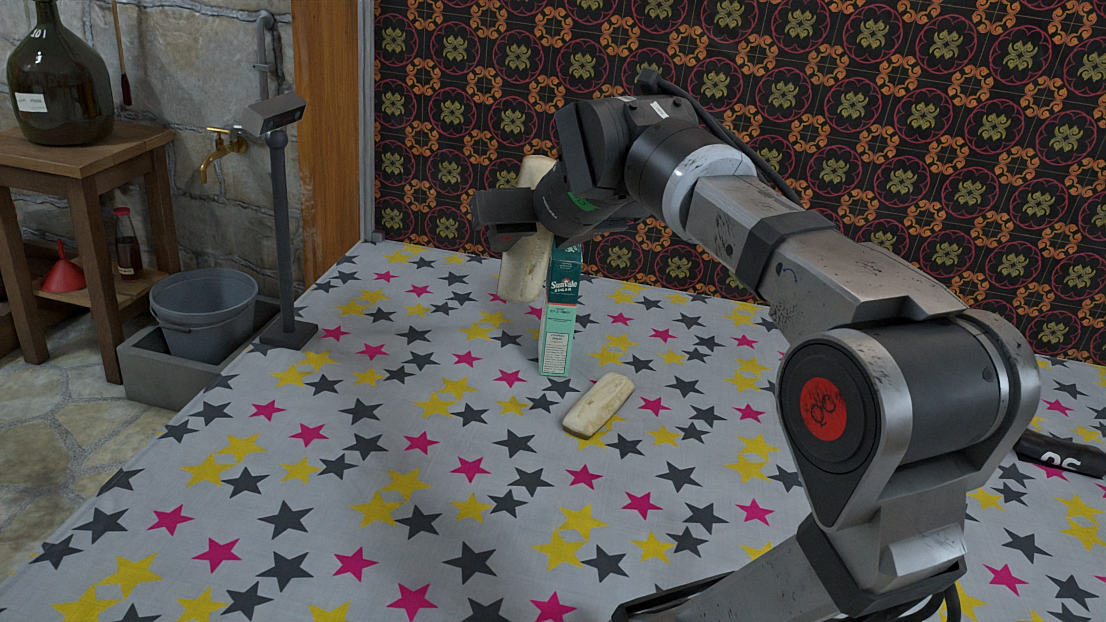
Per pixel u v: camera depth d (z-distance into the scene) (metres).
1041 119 1.095
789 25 1.106
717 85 1.164
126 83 2.171
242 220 2.369
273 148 0.941
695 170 0.422
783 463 0.942
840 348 0.304
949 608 0.383
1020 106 1.093
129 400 2.216
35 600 0.668
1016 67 1.071
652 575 0.766
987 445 0.333
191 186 2.356
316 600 0.700
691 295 1.321
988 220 1.175
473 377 1.041
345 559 0.746
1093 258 1.168
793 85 1.142
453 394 1.002
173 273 2.414
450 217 1.353
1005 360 0.319
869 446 0.295
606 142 0.474
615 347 1.145
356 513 0.801
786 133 1.176
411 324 1.146
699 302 1.301
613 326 1.200
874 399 0.290
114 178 2.098
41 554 0.712
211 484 0.816
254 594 0.699
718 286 1.313
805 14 1.095
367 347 1.080
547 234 0.702
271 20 2.049
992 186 1.151
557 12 1.161
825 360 0.310
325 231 2.381
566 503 0.845
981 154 1.133
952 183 1.161
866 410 0.295
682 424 0.993
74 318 2.564
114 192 2.431
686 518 0.842
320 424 0.922
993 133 1.117
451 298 1.229
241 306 2.168
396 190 1.350
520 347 1.119
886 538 0.322
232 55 2.128
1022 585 0.798
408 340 1.106
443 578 0.738
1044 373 1.202
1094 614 0.771
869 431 0.294
